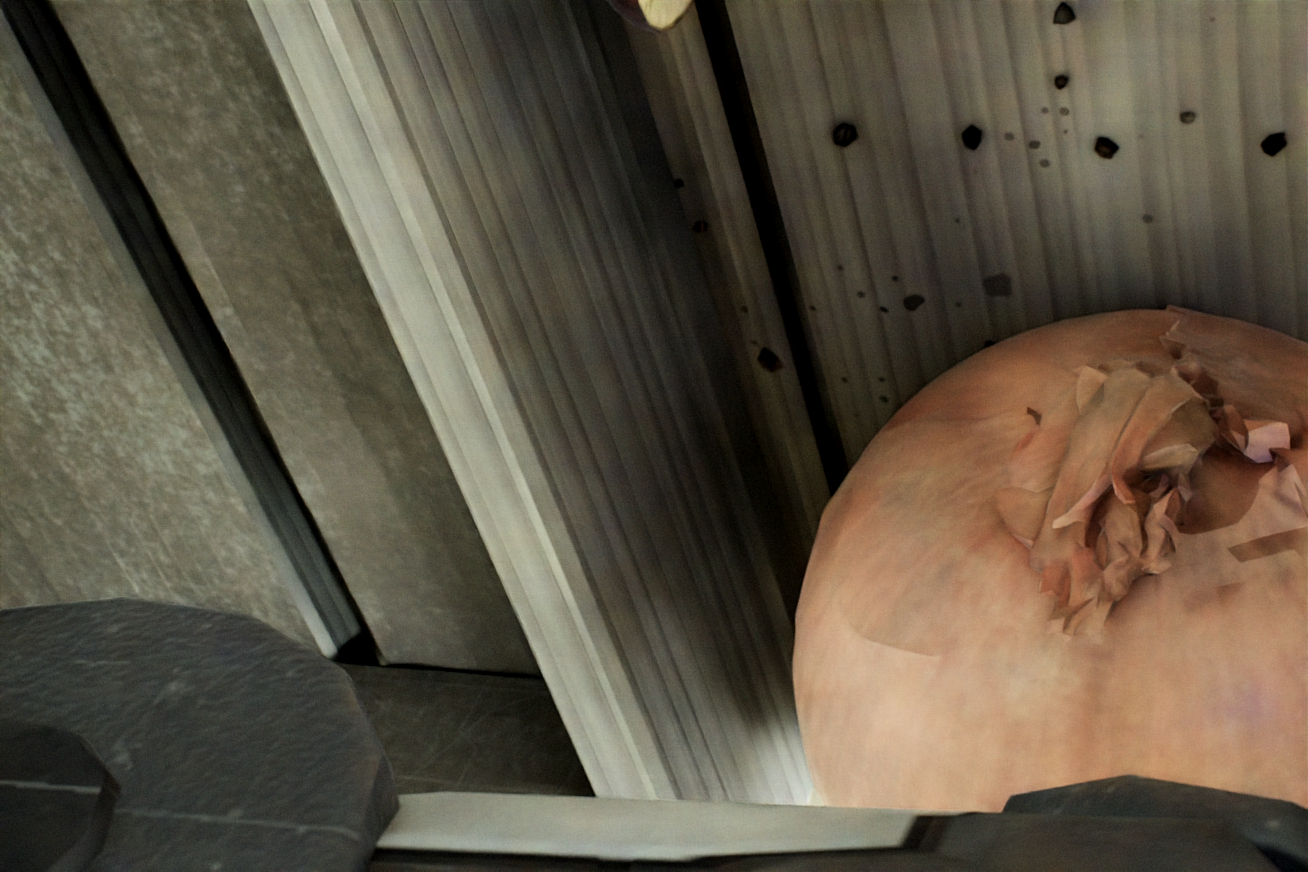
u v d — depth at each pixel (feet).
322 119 0.679
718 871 0.181
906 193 0.838
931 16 0.780
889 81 0.805
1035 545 0.685
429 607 1.063
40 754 0.202
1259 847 0.198
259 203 0.908
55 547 1.132
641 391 0.841
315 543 1.102
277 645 0.216
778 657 0.979
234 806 0.193
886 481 0.752
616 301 0.819
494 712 1.056
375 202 0.696
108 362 1.012
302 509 1.097
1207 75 0.760
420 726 1.063
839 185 0.846
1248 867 0.180
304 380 0.976
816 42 0.804
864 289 0.878
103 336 1.001
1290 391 0.722
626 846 0.187
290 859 0.186
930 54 0.791
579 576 0.799
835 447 0.956
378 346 0.945
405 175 0.686
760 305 0.908
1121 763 0.668
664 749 0.868
